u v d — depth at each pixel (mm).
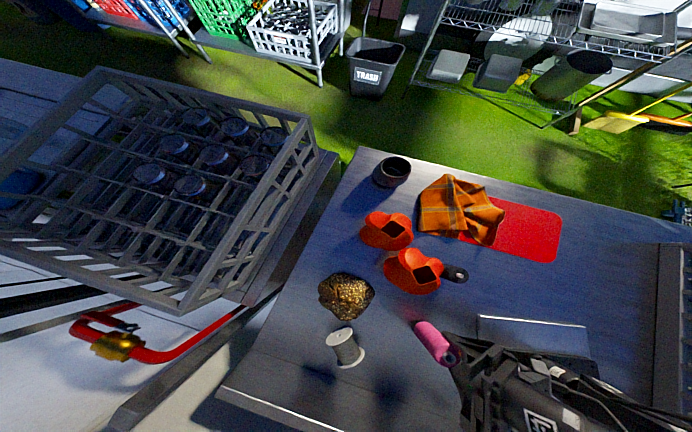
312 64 1463
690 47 882
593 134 1518
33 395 272
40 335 363
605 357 366
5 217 458
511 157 1467
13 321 373
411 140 1521
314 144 462
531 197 455
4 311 352
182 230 455
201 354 337
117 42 1853
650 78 1496
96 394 294
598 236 428
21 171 456
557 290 399
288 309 395
